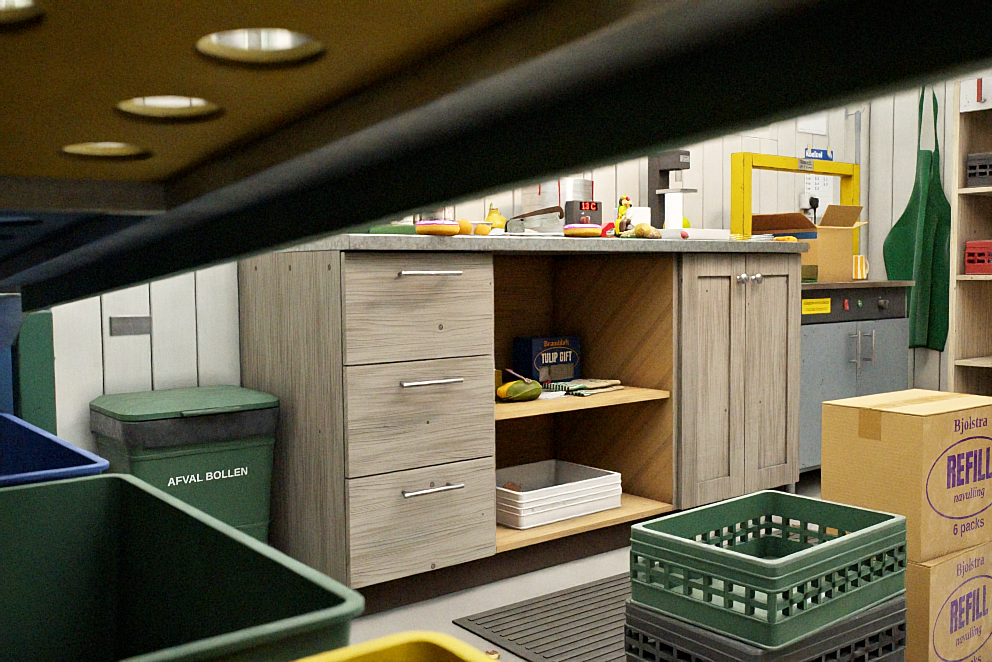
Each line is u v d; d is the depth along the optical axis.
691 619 1.490
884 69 0.176
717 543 1.733
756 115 0.199
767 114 0.197
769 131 3.983
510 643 2.070
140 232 0.451
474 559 2.384
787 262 3.133
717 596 1.602
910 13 0.172
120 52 0.222
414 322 2.243
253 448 2.287
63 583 0.631
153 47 0.220
